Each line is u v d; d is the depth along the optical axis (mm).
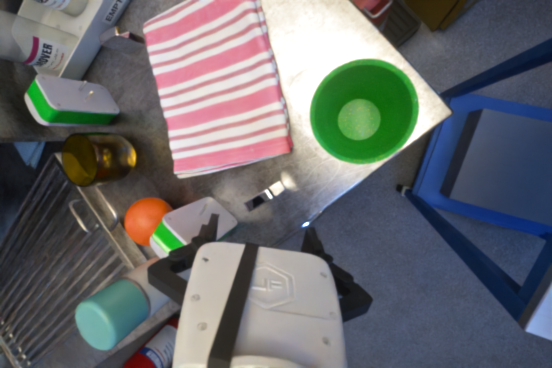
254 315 151
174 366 132
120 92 432
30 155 531
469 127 767
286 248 1338
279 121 326
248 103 347
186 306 156
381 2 733
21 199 587
